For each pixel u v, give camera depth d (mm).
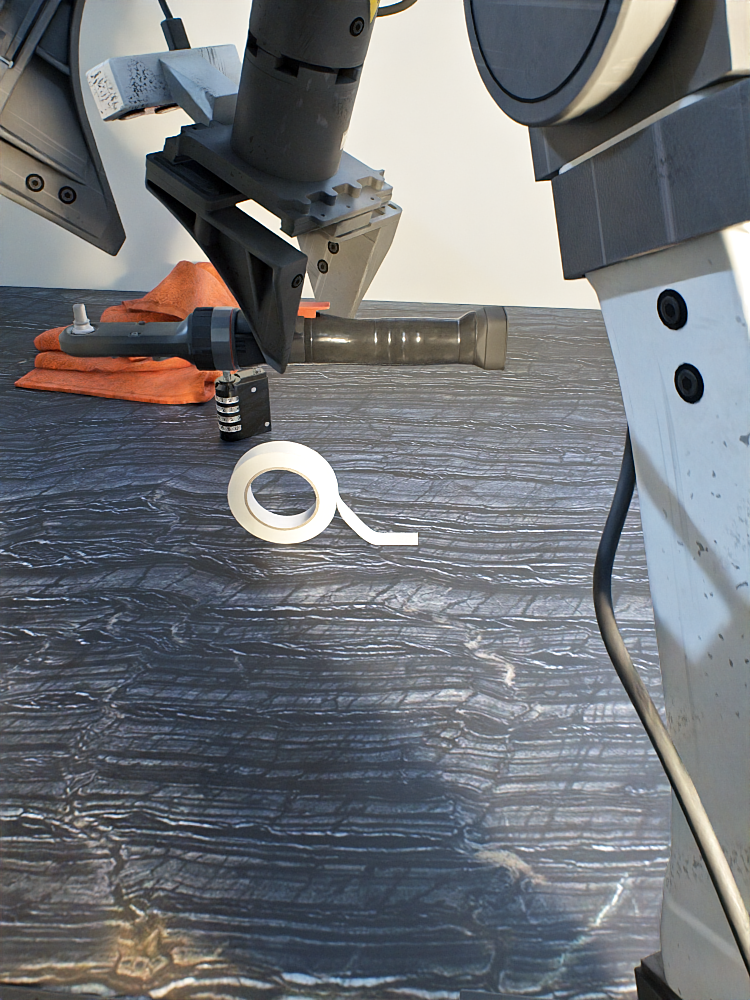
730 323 154
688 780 175
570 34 150
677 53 143
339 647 541
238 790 448
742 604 168
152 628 556
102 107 445
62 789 449
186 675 520
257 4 380
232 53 483
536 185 990
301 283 433
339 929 385
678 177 146
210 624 560
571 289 1051
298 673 522
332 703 501
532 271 1045
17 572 607
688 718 192
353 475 721
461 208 1014
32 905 394
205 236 444
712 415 165
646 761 465
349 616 567
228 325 477
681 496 179
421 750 471
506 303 1070
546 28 156
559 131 179
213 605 576
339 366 913
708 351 161
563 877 407
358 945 378
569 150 177
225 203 430
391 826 430
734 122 135
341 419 808
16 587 592
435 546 634
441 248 1042
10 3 359
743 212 137
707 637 180
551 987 363
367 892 400
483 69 180
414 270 1060
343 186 437
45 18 358
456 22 910
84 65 974
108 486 705
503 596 585
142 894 399
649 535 193
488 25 175
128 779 454
